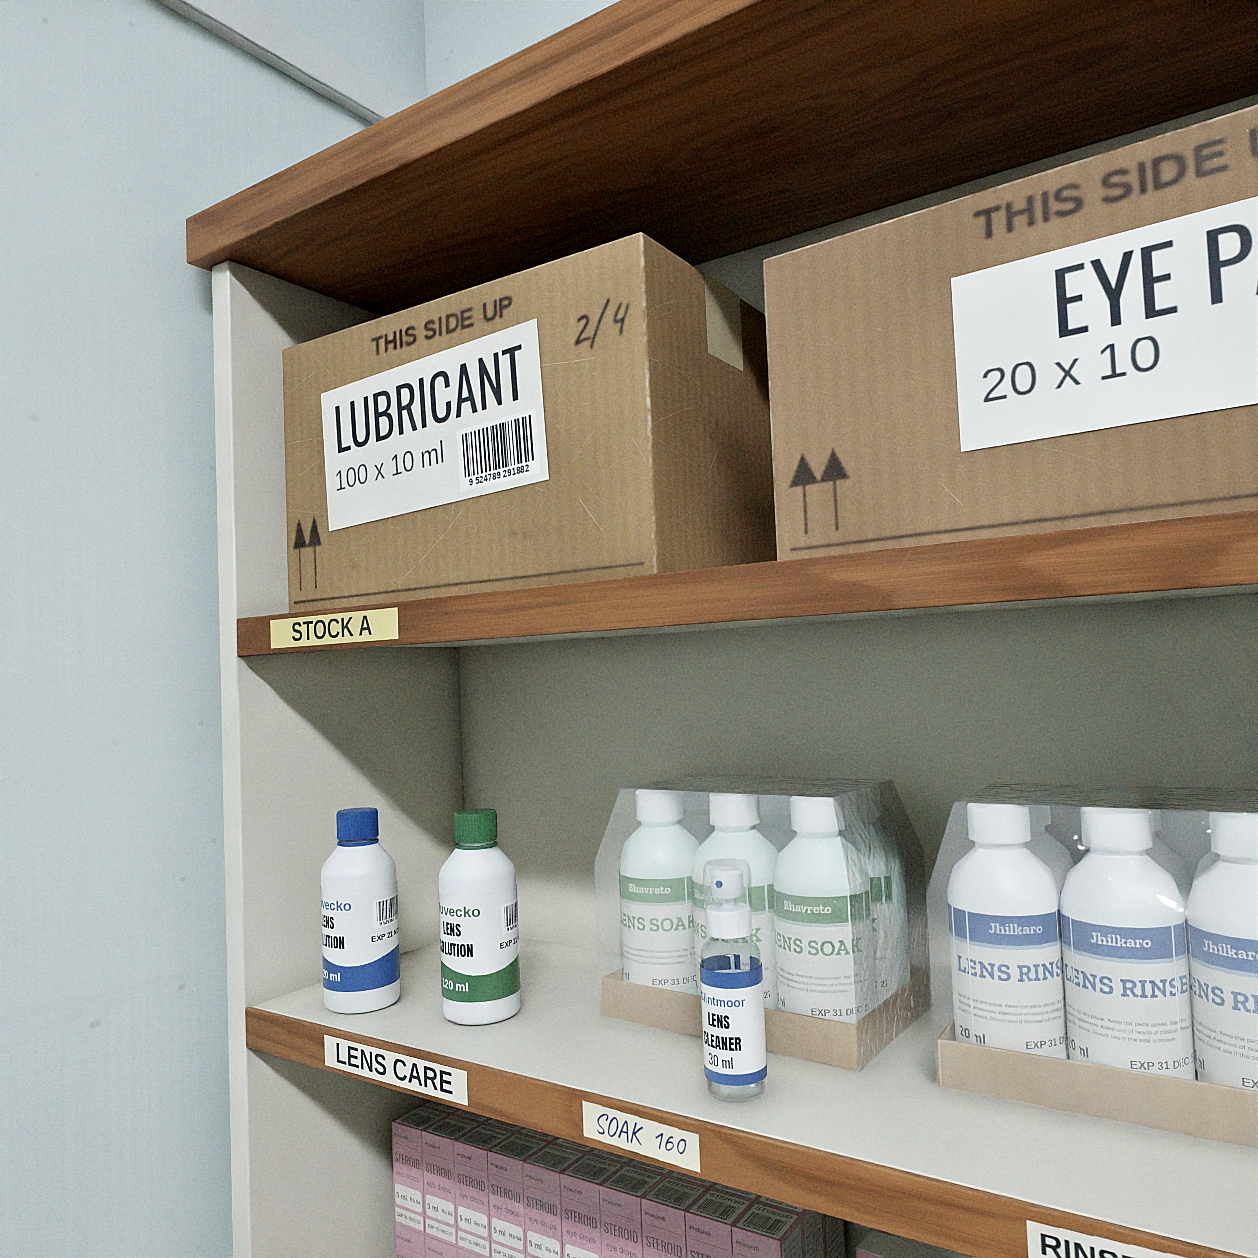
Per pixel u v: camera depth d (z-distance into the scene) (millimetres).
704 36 426
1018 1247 352
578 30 457
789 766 621
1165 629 505
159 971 609
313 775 657
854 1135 408
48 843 560
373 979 585
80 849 574
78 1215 561
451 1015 559
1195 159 343
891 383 407
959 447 390
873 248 413
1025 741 542
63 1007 561
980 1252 359
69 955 566
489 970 556
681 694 666
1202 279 341
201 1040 630
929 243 399
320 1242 639
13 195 566
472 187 549
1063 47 444
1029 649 542
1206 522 323
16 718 550
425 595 551
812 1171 396
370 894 587
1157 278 349
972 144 525
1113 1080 411
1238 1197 351
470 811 580
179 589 636
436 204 567
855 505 416
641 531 474
